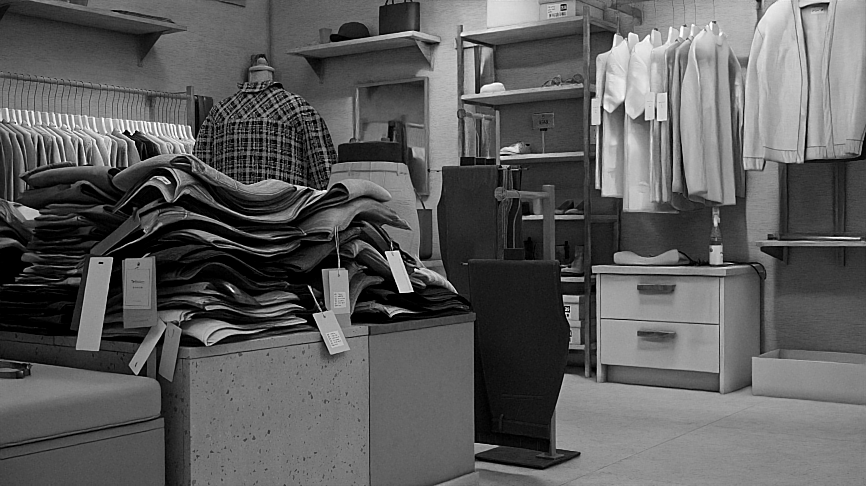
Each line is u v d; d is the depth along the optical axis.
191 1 5.688
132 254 2.006
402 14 5.379
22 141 4.285
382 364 2.356
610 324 4.402
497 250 3.570
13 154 4.260
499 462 2.953
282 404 2.096
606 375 4.477
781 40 4.039
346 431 2.254
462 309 2.617
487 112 5.267
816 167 4.312
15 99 4.483
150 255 1.969
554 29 4.824
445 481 2.555
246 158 3.967
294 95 3.994
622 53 4.345
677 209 4.263
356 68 5.773
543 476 2.783
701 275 4.587
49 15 4.886
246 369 2.016
